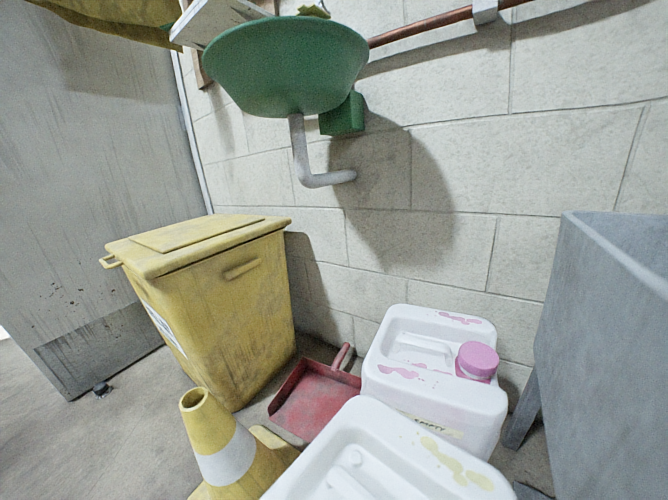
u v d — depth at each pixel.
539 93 0.353
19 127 0.566
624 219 0.302
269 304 0.741
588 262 0.236
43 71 0.588
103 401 0.725
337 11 0.487
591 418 0.182
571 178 0.369
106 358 0.811
